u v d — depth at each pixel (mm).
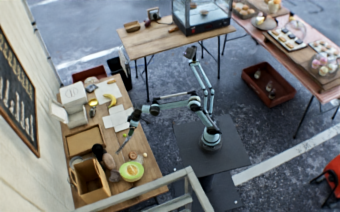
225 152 1728
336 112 2675
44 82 2270
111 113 2015
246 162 1669
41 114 1911
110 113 2015
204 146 1714
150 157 1744
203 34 2678
